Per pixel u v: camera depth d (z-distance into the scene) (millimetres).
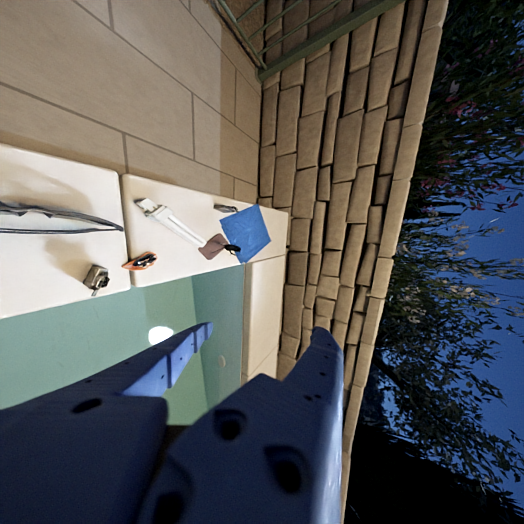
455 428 2730
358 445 2698
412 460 2559
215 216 403
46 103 486
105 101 582
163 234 310
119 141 629
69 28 498
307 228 1176
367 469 2499
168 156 776
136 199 267
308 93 1055
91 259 235
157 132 725
